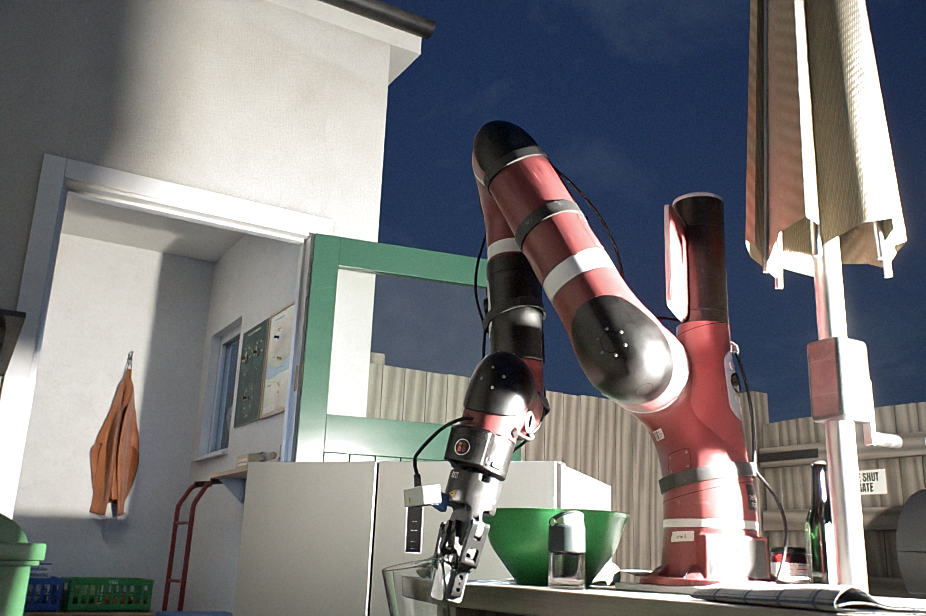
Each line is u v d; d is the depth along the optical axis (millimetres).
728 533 1270
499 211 1521
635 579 4025
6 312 2482
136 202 3283
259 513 2532
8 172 3040
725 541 1259
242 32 3607
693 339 1382
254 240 4907
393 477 2422
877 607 866
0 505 2801
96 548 4926
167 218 4897
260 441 4220
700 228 1426
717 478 1296
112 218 4928
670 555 1301
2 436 2845
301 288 3547
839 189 1270
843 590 843
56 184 3095
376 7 3845
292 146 3611
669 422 1365
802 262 1442
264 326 4436
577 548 1249
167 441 5239
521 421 1271
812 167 1278
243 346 4696
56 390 4994
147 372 5266
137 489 5098
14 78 3116
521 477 2301
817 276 1324
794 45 1346
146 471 5144
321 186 3639
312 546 2449
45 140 3124
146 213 4836
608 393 1260
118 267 5311
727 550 1256
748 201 1366
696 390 1359
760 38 1435
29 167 3078
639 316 1242
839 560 1214
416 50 4035
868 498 3746
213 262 5615
